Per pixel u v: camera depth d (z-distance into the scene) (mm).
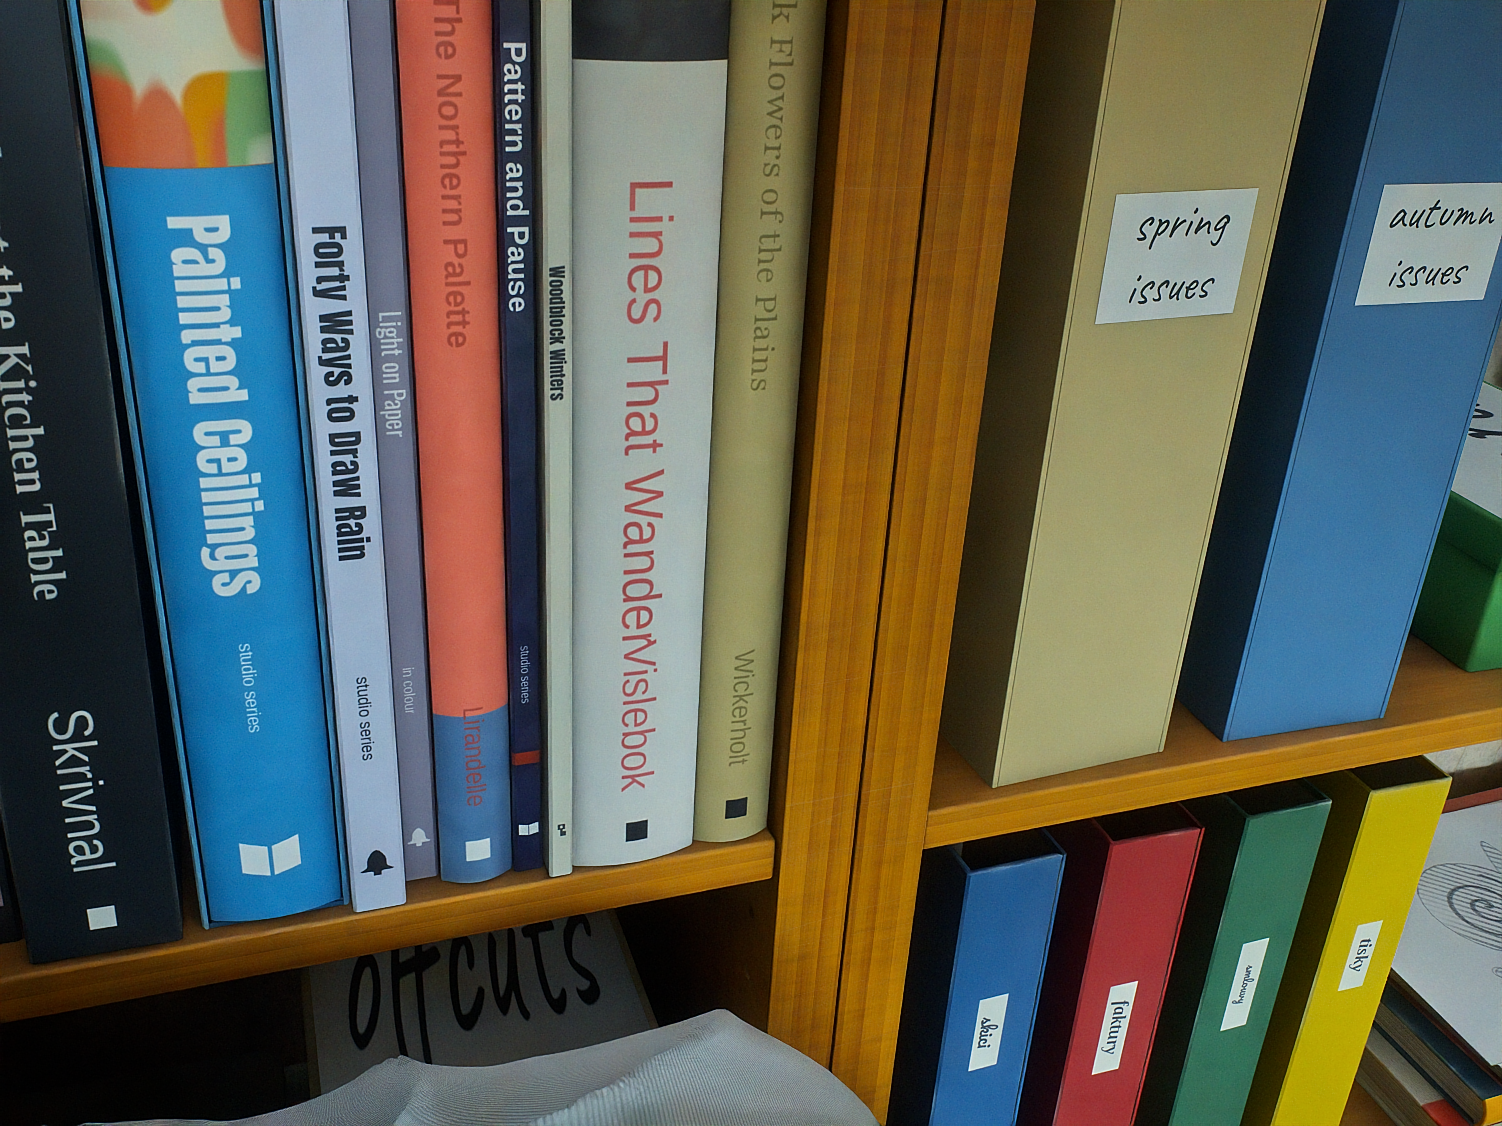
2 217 372
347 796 480
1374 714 651
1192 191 498
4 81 359
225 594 437
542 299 431
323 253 401
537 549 471
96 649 431
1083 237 489
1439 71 511
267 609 444
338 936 503
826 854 560
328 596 447
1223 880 671
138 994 486
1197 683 643
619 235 428
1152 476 549
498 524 464
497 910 521
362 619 454
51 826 451
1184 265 510
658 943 769
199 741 459
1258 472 589
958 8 427
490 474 454
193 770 464
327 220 397
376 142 404
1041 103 498
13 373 389
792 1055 479
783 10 416
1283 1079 756
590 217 425
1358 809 682
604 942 719
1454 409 584
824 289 480
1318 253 543
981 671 585
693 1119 432
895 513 500
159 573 437
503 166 413
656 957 776
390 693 469
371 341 428
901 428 486
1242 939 687
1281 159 507
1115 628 576
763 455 479
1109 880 637
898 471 493
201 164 382
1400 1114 904
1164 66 472
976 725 594
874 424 481
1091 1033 681
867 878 573
